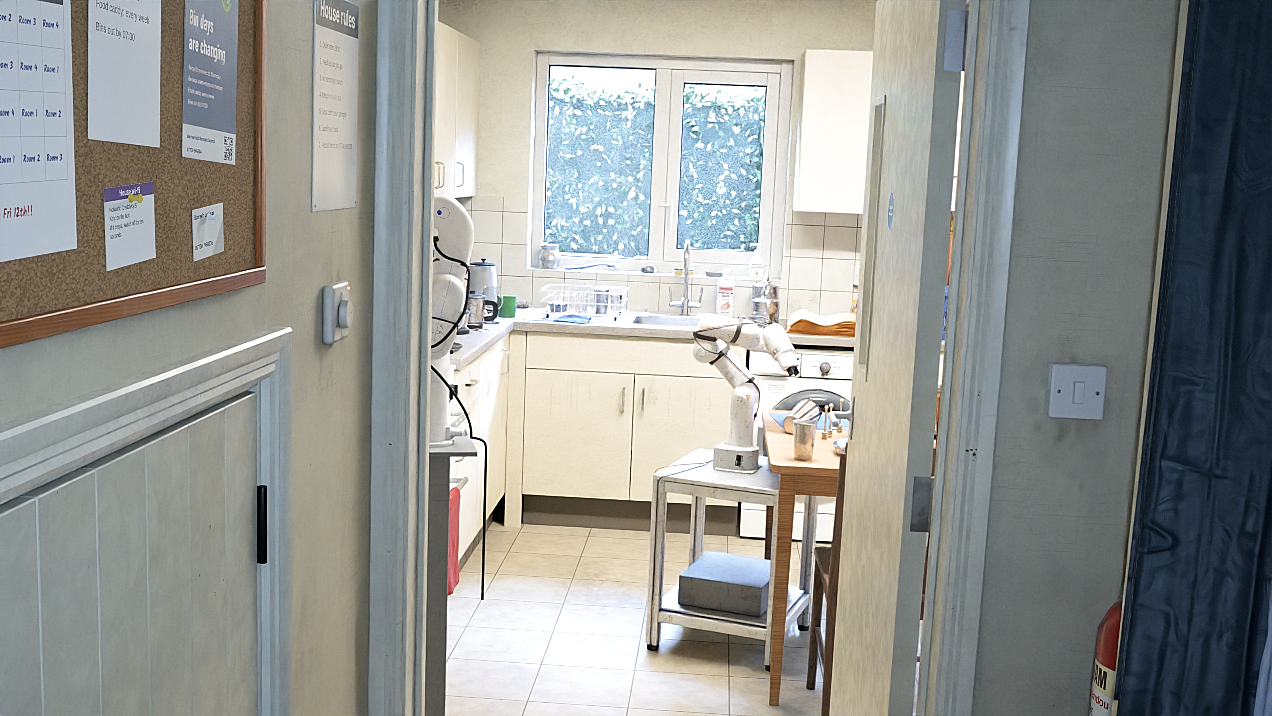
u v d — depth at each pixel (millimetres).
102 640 1242
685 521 5813
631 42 6063
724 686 4115
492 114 6152
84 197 1141
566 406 5715
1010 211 2076
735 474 4359
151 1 1251
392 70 2117
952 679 2197
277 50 1645
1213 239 1315
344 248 1988
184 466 1419
